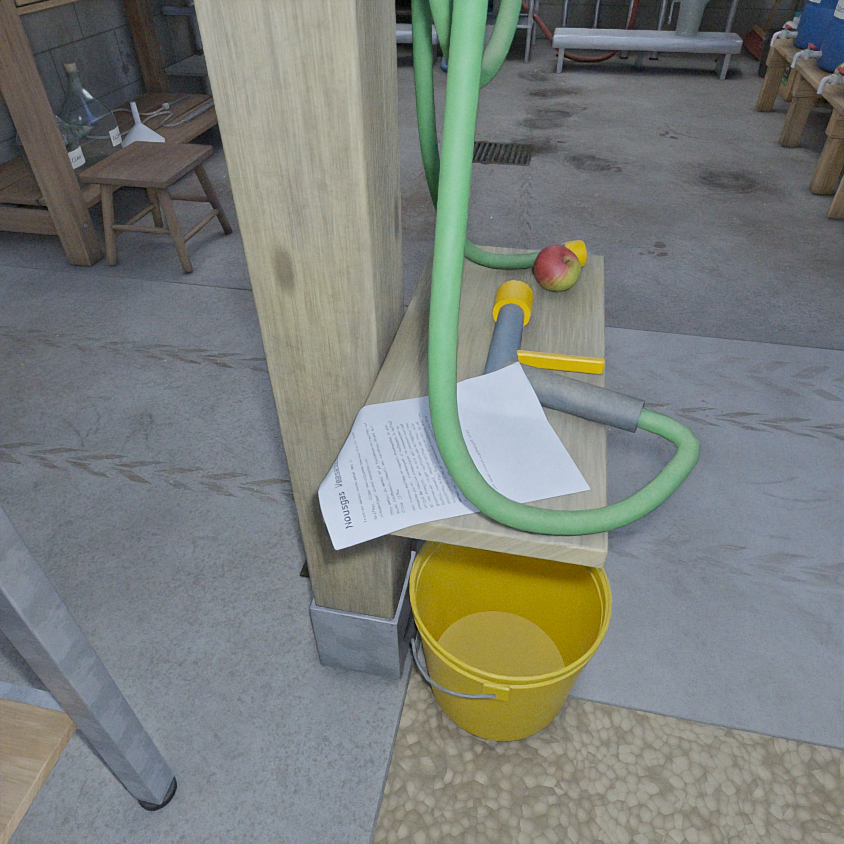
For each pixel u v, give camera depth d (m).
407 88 3.795
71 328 1.813
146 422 1.500
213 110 2.830
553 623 1.046
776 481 1.341
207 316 1.857
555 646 1.055
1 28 1.657
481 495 0.423
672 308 1.872
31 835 0.856
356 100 0.473
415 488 0.512
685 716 0.970
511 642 1.061
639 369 1.645
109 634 1.082
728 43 3.769
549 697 0.846
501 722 0.887
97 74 2.805
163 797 0.874
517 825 0.864
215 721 0.970
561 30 4.029
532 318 0.706
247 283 2.004
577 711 0.978
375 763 0.922
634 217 2.364
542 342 0.670
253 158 0.518
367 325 0.600
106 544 1.227
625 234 2.254
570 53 4.489
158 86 3.063
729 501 1.299
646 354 1.695
